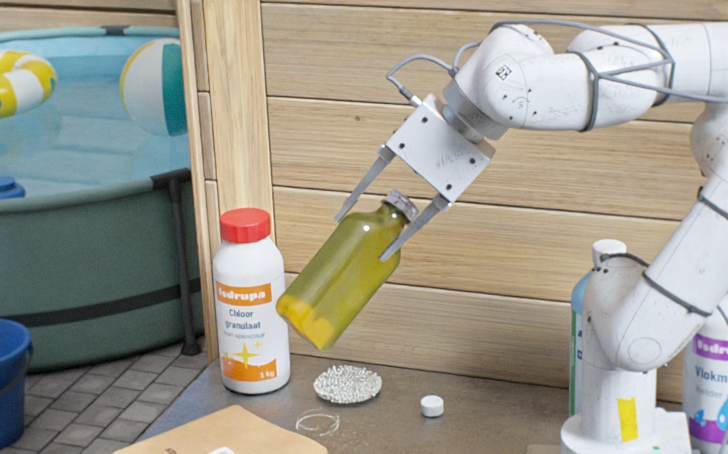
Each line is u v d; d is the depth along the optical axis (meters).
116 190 3.853
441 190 1.538
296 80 1.928
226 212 1.938
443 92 1.519
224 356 1.966
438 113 1.520
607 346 1.498
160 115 4.442
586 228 1.861
